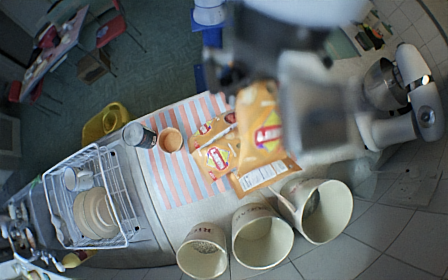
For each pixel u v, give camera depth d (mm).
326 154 467
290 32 72
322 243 284
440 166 151
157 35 1568
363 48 548
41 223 415
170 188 446
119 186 450
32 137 1350
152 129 472
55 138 1358
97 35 1026
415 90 217
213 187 448
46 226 445
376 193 329
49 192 576
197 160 430
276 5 53
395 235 148
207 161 418
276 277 242
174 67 1489
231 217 436
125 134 368
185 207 439
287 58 86
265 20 72
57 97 1453
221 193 447
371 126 448
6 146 894
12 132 1114
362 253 176
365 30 571
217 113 481
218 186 449
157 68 1489
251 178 378
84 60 1247
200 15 650
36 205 433
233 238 299
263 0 53
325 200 391
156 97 1437
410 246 96
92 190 324
